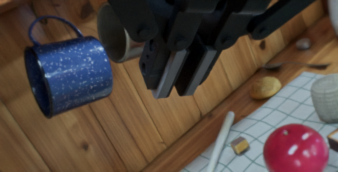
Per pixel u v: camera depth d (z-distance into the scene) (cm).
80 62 38.7
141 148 76.7
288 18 16.0
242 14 14.6
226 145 71.1
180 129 82.6
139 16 12.7
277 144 47.7
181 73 18.3
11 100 60.7
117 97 72.5
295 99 75.2
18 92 61.3
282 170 46.8
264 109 77.0
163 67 16.5
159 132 79.2
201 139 77.7
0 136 60.0
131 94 74.4
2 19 59.1
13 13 60.0
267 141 49.8
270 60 99.9
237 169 62.7
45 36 63.4
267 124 71.4
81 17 67.0
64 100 38.3
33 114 63.0
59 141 66.0
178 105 81.8
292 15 15.9
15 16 60.3
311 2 15.6
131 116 74.7
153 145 78.4
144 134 76.9
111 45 48.6
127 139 74.5
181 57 15.7
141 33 13.3
